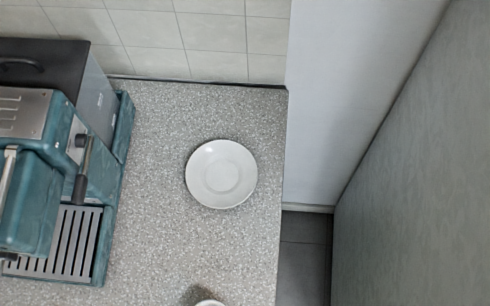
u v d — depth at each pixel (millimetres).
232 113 866
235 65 832
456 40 588
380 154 980
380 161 976
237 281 765
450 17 614
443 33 638
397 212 814
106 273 761
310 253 1667
